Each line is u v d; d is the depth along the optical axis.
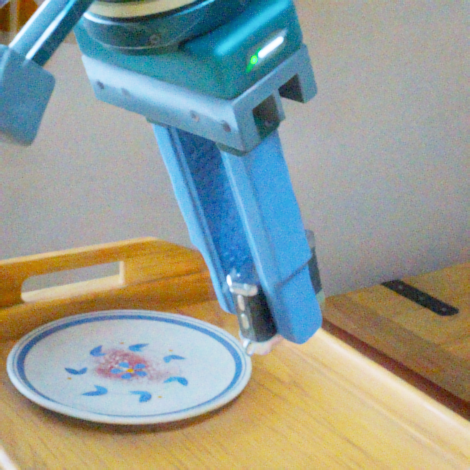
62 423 0.810
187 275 1.019
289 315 0.452
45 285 1.535
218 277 0.473
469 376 1.554
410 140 1.881
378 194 1.863
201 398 0.839
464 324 1.721
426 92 1.880
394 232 1.903
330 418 0.841
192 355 0.913
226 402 0.828
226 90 0.376
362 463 0.782
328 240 1.820
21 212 1.492
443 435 0.801
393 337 1.665
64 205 1.528
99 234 1.570
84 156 1.531
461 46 1.906
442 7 1.863
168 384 0.863
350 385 0.889
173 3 0.371
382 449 0.802
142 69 0.403
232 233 0.468
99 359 0.896
